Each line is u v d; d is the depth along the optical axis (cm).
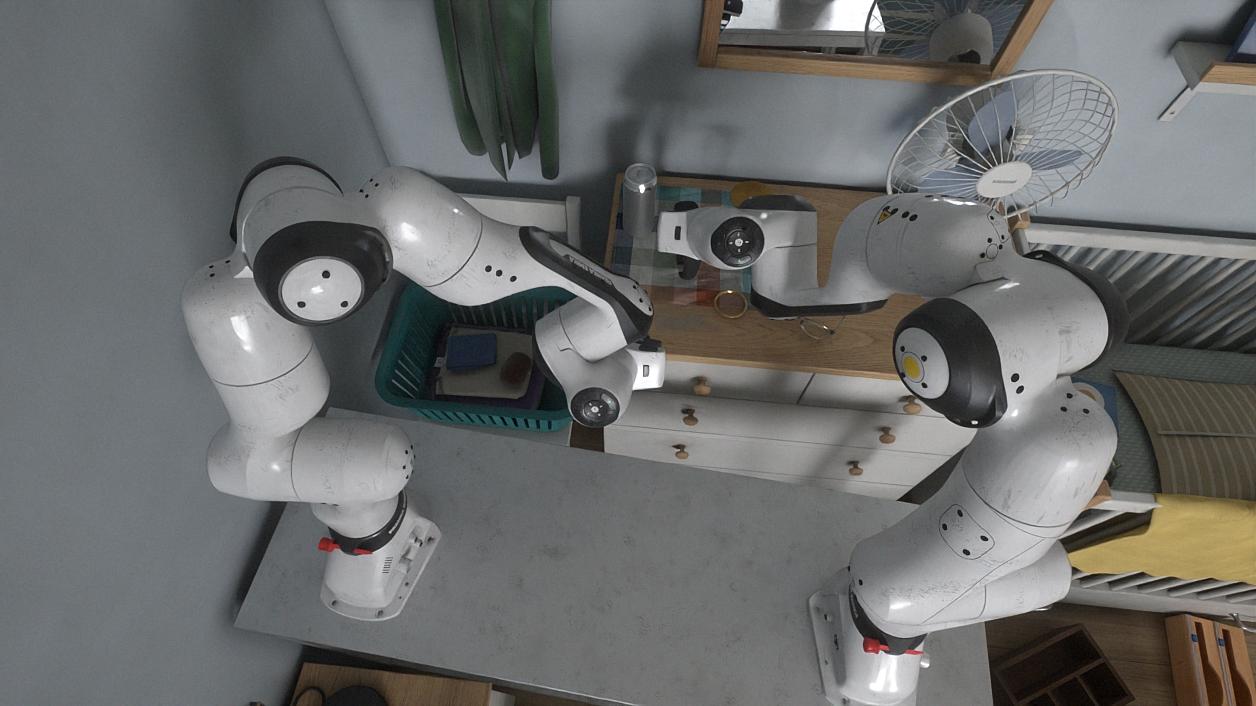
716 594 107.8
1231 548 127.3
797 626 105.4
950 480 68.9
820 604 106.2
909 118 129.3
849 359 122.8
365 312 148.4
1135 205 143.2
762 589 108.3
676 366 128.3
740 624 105.5
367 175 143.4
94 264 75.5
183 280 90.0
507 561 110.3
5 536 67.6
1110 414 161.9
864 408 136.2
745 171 145.7
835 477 172.8
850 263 73.2
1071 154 133.1
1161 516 114.4
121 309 79.9
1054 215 148.1
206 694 103.0
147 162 82.0
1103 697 174.2
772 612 106.5
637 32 118.9
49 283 70.1
